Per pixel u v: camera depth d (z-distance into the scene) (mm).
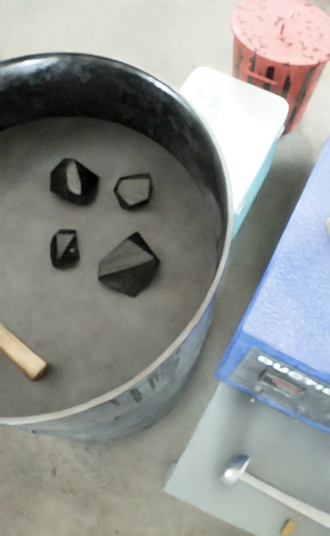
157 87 718
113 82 771
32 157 860
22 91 806
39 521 1254
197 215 811
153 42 1899
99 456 1328
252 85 1485
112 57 719
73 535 1240
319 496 737
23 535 1236
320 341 493
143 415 971
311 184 562
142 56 1868
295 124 1676
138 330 743
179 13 1972
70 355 729
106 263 741
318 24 1375
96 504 1276
